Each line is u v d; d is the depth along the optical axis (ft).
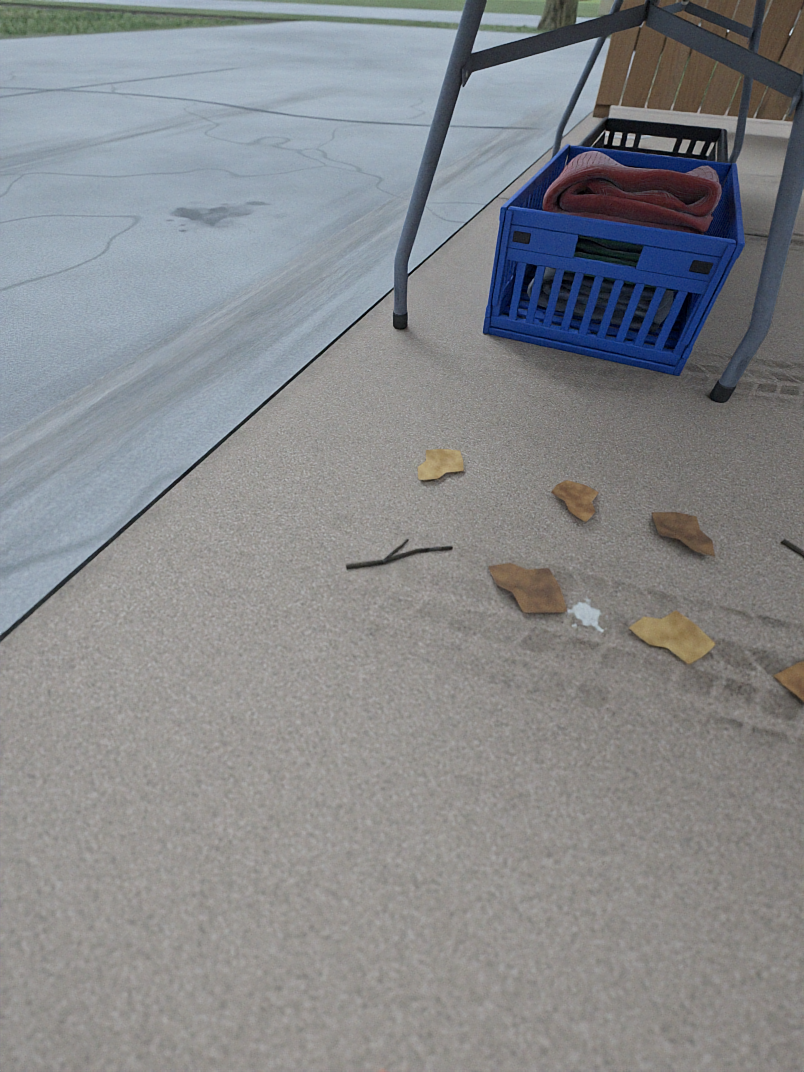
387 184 5.802
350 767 1.473
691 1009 1.139
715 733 1.567
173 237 4.444
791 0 7.443
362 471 2.370
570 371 3.042
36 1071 1.050
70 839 1.333
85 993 1.132
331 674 1.670
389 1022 1.112
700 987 1.164
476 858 1.326
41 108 8.523
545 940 1.215
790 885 1.303
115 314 3.406
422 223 4.876
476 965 1.181
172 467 2.356
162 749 1.494
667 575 1.990
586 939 1.218
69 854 1.310
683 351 2.967
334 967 1.172
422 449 2.494
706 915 1.256
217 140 7.166
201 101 9.401
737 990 1.162
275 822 1.372
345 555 2.019
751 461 2.493
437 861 1.320
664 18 2.225
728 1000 1.151
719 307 3.723
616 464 2.451
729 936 1.229
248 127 7.856
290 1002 1.130
